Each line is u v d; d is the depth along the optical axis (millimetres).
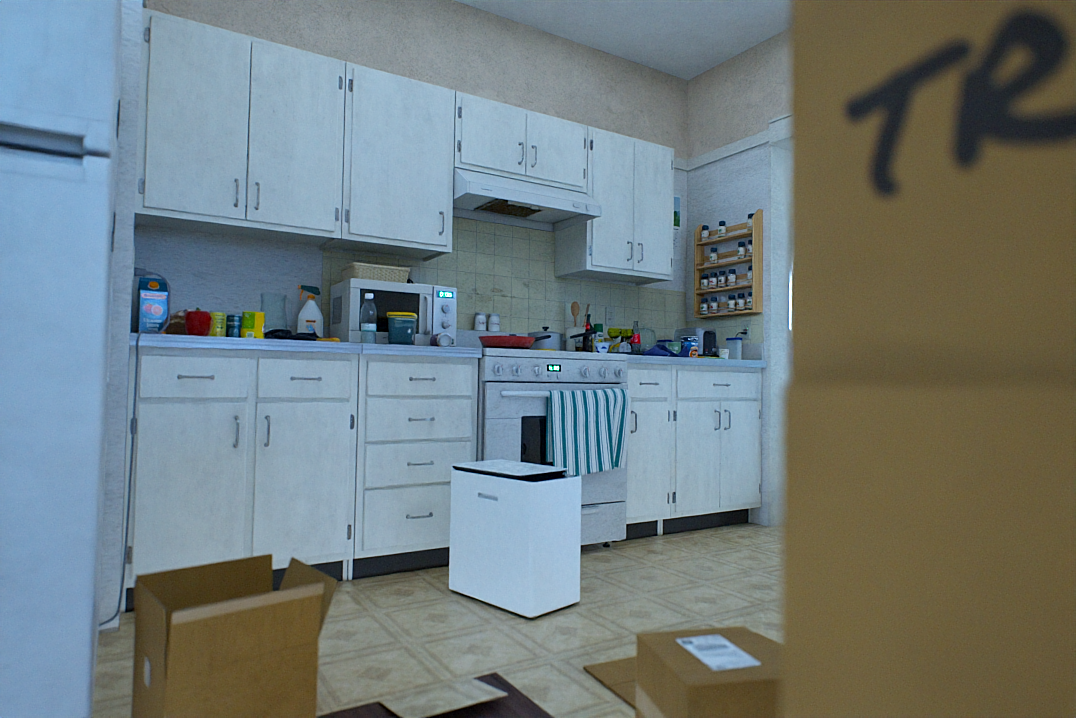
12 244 1283
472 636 2042
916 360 447
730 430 3607
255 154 2640
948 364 429
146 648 1377
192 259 2801
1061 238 376
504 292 3583
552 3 3490
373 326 2652
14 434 1278
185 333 2362
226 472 2293
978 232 415
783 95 3708
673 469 3398
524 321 3645
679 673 1226
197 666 1299
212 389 2277
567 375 2999
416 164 2997
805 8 538
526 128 3315
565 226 3648
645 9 3533
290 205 2706
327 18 3124
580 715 1568
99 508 1479
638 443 3265
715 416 3550
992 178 409
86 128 1352
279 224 2688
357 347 2521
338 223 2818
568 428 2921
